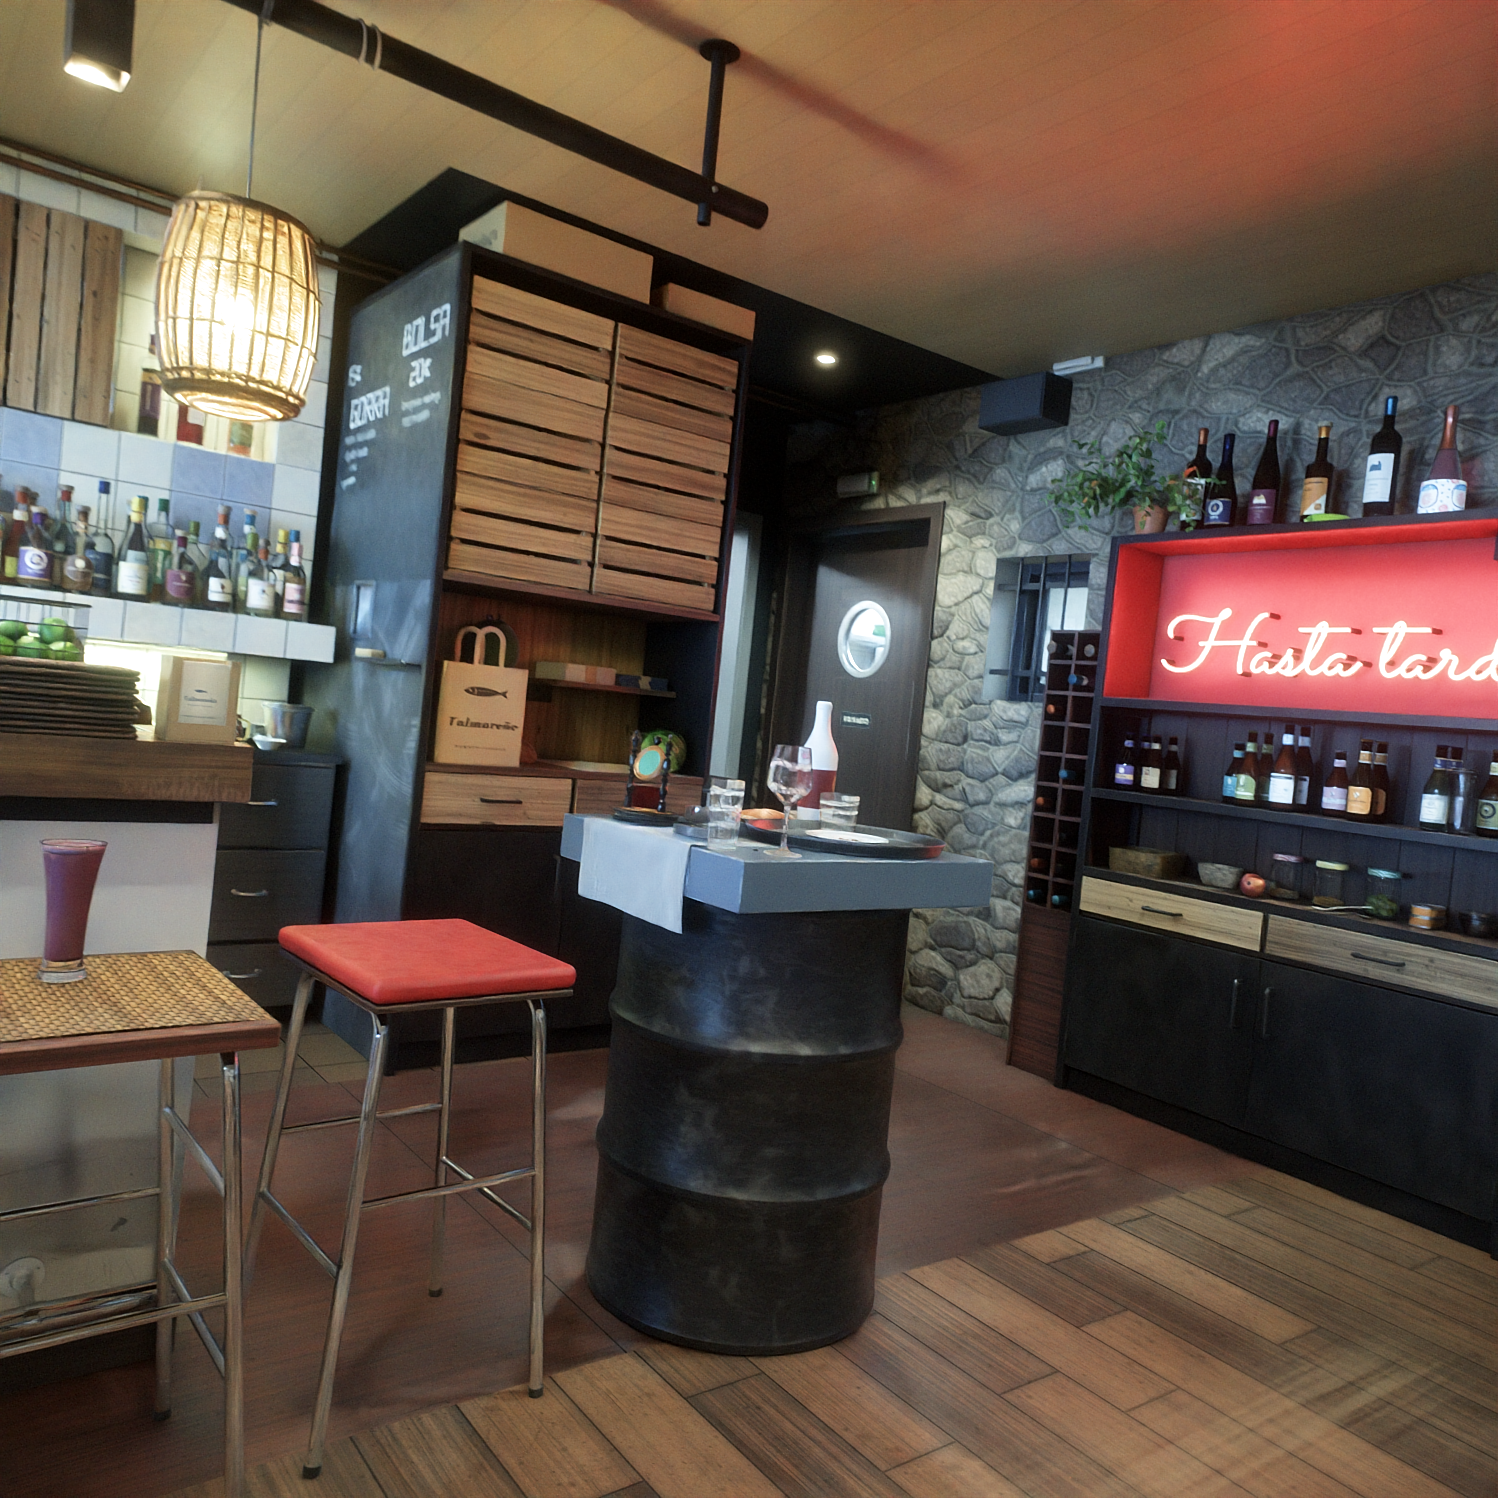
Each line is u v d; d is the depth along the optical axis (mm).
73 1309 1748
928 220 3339
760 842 2246
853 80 2664
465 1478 1731
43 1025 1383
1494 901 3226
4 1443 1729
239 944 3667
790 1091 2115
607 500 3699
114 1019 1426
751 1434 1897
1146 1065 3688
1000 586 4706
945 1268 2540
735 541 5795
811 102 2773
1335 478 3654
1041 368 4547
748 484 5692
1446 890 3319
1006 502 4678
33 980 1567
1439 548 3358
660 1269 2147
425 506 3459
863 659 8021
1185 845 3949
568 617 4136
